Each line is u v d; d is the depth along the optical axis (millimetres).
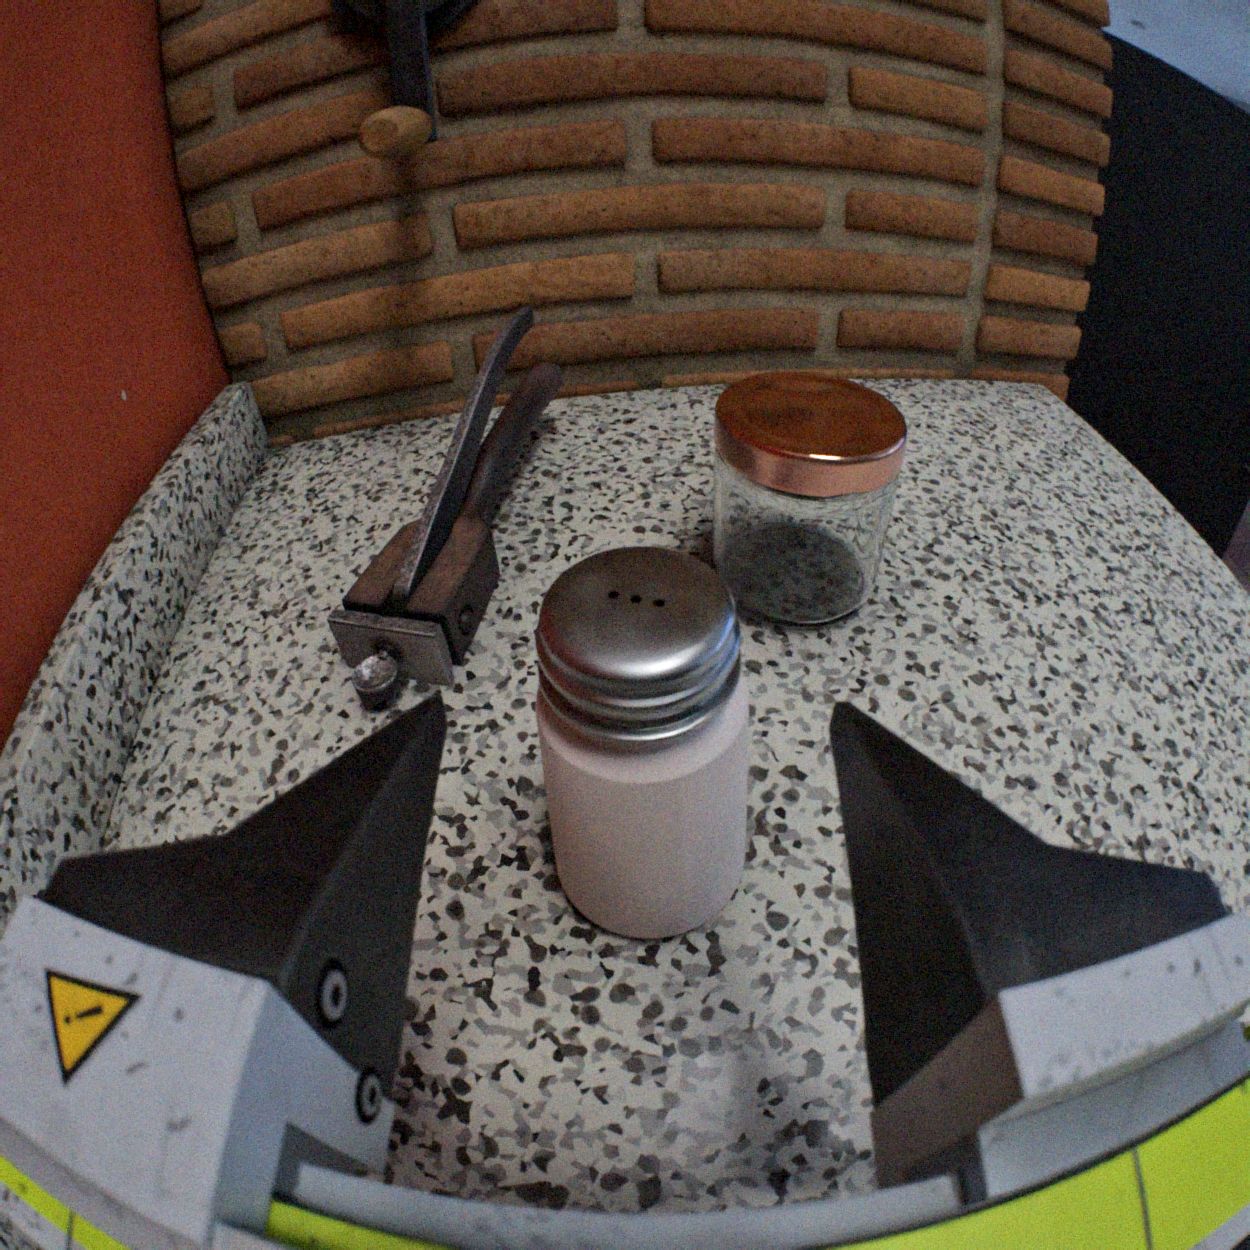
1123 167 402
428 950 180
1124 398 588
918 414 402
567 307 395
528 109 301
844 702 104
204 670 268
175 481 292
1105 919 51
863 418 228
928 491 337
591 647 116
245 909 54
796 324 414
